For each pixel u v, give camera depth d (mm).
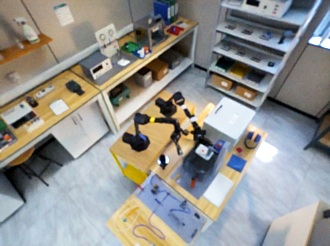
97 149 2788
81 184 2476
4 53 1855
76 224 2189
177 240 1368
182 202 1430
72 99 2166
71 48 2421
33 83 2226
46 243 2090
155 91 3245
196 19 3155
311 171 2438
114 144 1948
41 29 2063
